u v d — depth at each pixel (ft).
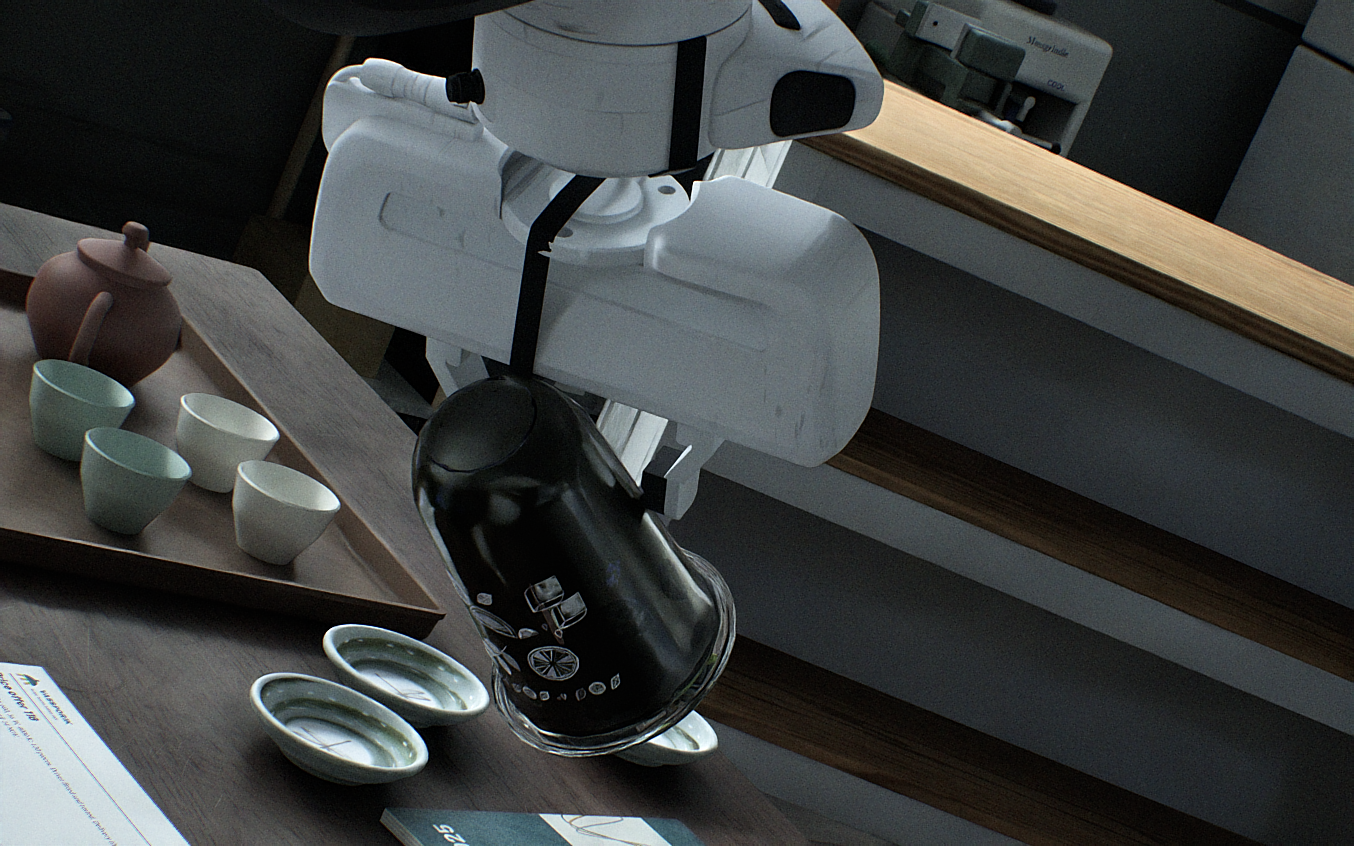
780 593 12.087
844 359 3.233
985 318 11.811
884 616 12.128
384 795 5.028
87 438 5.559
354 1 2.865
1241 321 10.830
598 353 3.347
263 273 14.485
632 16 3.033
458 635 5.896
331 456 6.603
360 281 3.440
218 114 16.059
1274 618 11.447
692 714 5.813
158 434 6.204
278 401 6.810
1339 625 11.813
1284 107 19.012
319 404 6.922
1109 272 10.764
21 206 14.717
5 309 6.540
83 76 15.579
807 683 11.911
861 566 12.068
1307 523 12.087
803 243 3.229
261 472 5.864
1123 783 12.362
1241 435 11.977
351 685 5.288
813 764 11.291
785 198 3.301
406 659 5.524
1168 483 12.020
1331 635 11.591
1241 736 12.325
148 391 6.437
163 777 4.724
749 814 5.659
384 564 5.951
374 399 7.145
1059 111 17.540
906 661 12.183
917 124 11.705
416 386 16.740
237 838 4.635
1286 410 10.991
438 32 15.825
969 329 11.821
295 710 5.110
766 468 10.974
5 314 6.507
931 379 11.870
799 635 12.137
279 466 5.884
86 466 5.552
